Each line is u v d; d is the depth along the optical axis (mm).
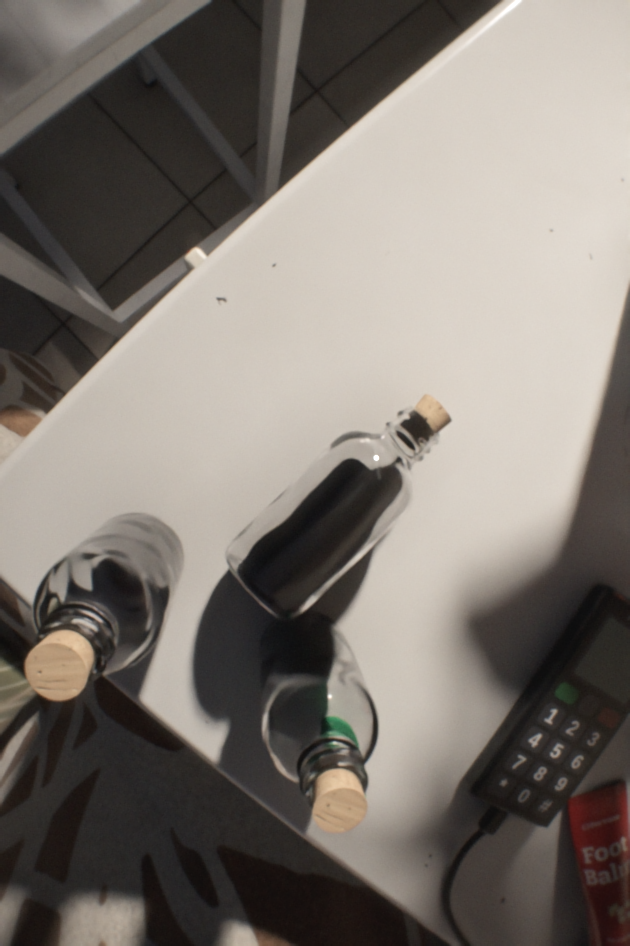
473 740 250
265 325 211
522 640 246
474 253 217
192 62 960
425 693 243
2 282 974
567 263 223
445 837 257
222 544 221
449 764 251
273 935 331
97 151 962
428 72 205
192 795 392
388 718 242
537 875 270
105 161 967
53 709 624
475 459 230
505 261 220
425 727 246
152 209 992
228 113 984
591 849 258
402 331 218
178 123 975
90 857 421
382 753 245
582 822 261
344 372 217
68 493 209
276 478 220
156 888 365
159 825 404
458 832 258
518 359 226
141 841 401
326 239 209
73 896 400
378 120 205
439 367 222
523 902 272
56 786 530
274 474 219
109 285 1002
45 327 997
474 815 257
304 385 216
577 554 243
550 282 223
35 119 334
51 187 960
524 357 227
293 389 216
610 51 212
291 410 217
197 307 206
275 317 211
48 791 535
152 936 340
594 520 242
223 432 214
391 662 238
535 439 232
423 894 261
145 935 343
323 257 210
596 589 241
